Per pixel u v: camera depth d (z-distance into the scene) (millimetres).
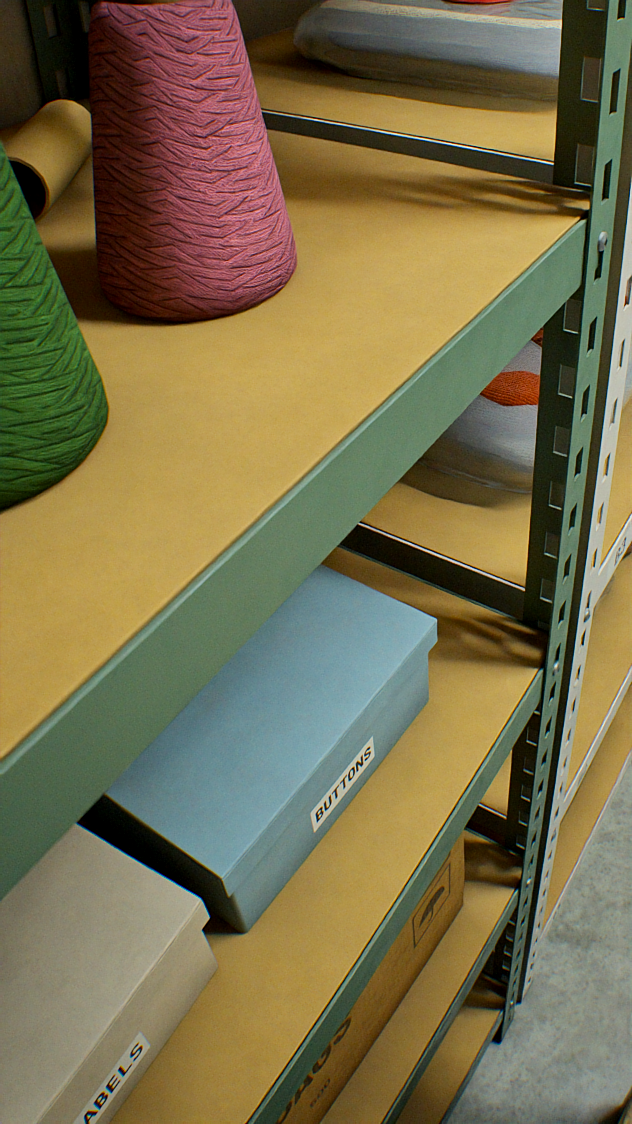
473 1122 1119
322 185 529
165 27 340
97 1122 416
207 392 352
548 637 685
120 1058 424
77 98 692
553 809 940
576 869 1323
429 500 873
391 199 511
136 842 546
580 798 1412
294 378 360
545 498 666
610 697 1130
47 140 493
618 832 1503
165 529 287
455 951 864
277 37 851
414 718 664
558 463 643
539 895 1054
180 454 319
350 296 416
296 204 506
